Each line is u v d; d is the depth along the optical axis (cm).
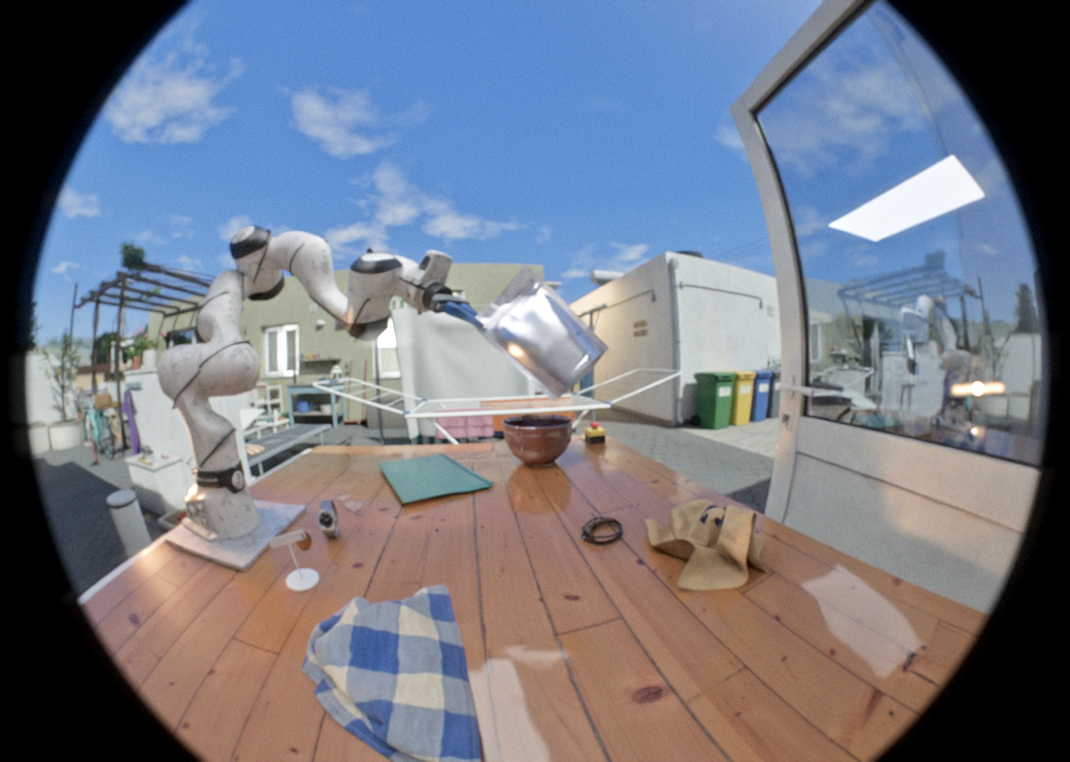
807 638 16.8
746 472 244.2
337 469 83.0
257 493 55.6
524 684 20.7
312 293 55.2
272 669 13.5
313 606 26.7
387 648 20.8
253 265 47.9
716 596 30.5
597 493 71.6
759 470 242.7
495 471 89.6
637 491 70.8
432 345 274.6
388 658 19.7
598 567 42.2
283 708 9.2
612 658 23.7
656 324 503.7
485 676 21.6
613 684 19.9
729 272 489.8
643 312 543.4
